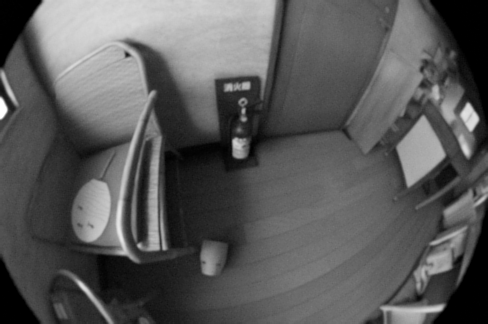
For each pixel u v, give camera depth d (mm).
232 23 388
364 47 471
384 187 815
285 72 625
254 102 612
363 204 755
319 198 795
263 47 493
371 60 546
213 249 538
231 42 456
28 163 179
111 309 177
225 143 923
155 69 467
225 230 703
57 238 268
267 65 571
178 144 871
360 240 627
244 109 617
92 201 352
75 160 512
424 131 475
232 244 664
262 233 695
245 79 585
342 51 515
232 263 611
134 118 487
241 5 327
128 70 363
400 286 346
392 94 578
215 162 927
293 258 617
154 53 410
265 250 646
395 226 629
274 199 797
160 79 511
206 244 557
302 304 470
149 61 429
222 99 651
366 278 482
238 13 355
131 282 496
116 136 506
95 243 287
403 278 374
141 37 336
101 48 263
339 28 401
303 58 559
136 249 193
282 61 571
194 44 431
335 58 556
